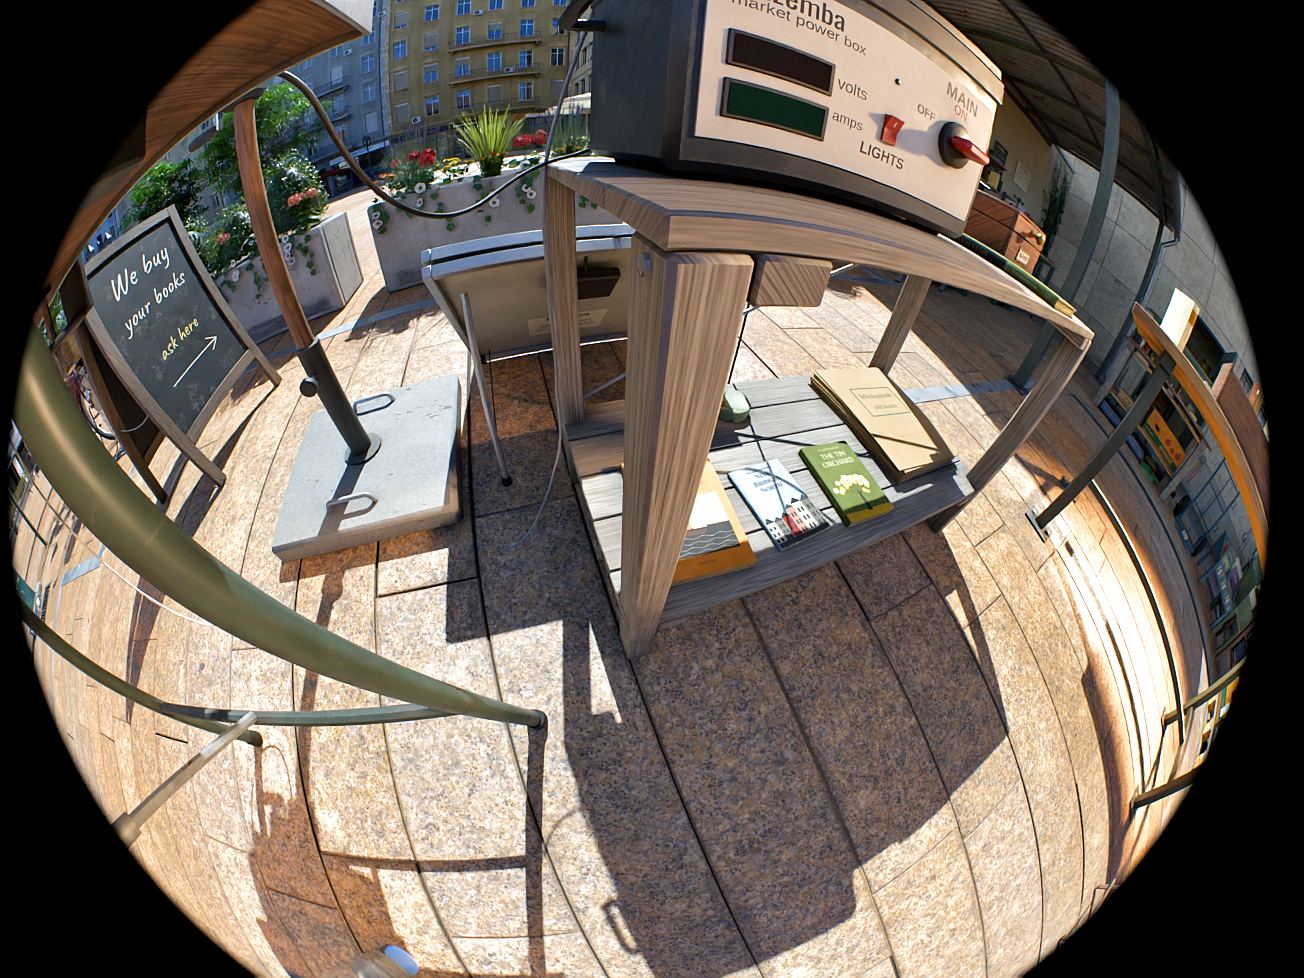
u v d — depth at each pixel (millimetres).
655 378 162
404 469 716
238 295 1027
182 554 61
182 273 459
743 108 137
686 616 473
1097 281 2058
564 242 410
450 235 1381
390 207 1150
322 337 1234
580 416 652
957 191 191
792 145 161
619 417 674
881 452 637
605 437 641
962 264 154
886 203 203
